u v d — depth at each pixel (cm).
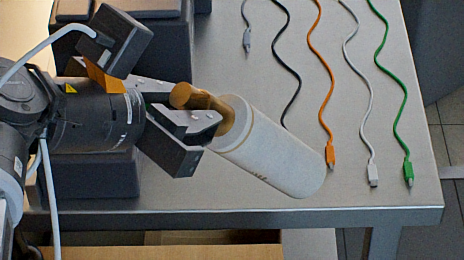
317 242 188.9
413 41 227.8
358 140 116.8
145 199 110.4
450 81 247.0
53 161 105.6
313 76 125.5
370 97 121.9
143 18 114.3
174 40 115.6
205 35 132.0
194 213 109.3
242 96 122.8
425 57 231.2
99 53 66.0
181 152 68.4
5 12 136.9
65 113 64.0
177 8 113.7
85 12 114.0
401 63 127.2
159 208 109.3
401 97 122.3
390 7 136.2
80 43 67.1
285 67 126.9
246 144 81.3
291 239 189.5
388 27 132.3
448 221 221.1
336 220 110.5
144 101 76.2
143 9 113.7
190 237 189.6
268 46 130.1
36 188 107.5
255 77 125.5
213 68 126.9
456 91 253.8
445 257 213.5
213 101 78.7
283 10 135.9
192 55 122.3
